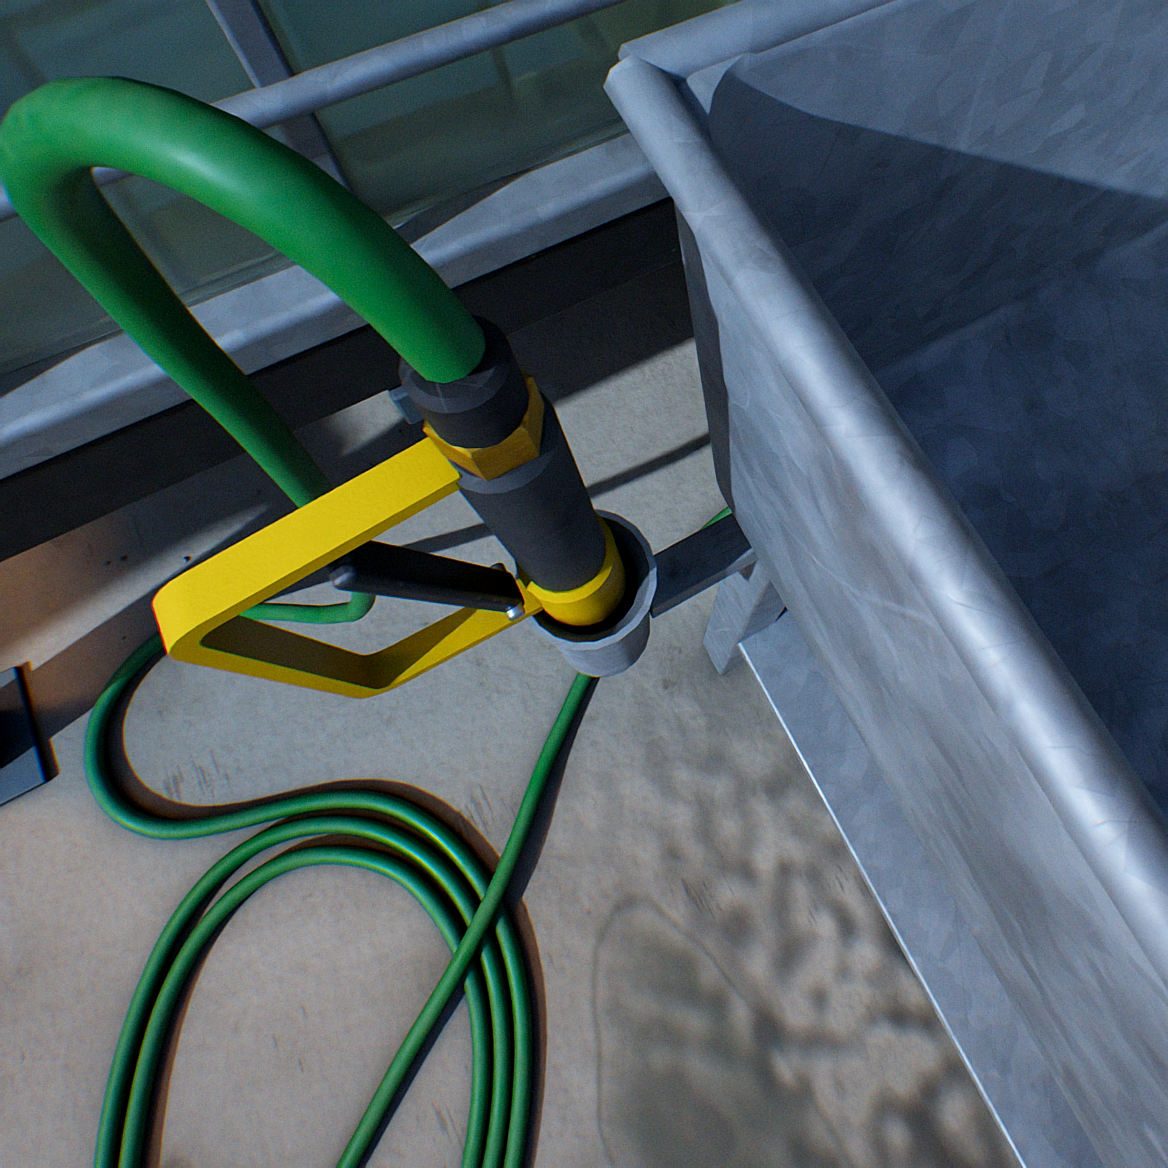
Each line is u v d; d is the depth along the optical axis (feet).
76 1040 2.745
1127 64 1.174
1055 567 1.502
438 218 1.788
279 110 1.287
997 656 0.591
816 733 2.551
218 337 1.651
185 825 2.944
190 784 3.043
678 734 3.231
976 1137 2.832
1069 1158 2.208
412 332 0.603
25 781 2.984
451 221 1.788
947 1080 2.879
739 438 1.111
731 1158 2.761
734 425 1.100
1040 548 1.513
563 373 3.753
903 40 0.887
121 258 0.777
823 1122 2.815
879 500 0.635
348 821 2.994
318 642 1.072
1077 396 1.633
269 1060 2.764
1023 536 1.519
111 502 1.896
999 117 1.109
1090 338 1.684
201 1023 2.787
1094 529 1.534
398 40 1.343
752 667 2.611
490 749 3.161
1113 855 0.551
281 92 1.283
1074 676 1.433
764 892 3.054
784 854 3.105
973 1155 2.813
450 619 1.245
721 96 0.804
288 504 3.444
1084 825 0.561
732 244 0.702
